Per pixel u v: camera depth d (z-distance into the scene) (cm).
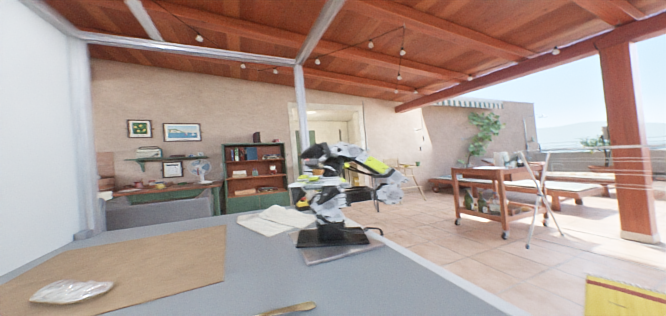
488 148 491.5
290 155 315.8
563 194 236.1
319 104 336.7
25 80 62.5
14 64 59.7
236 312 35.3
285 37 183.4
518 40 196.3
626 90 159.6
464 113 466.4
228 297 39.3
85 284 42.0
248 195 263.2
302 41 189.2
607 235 173.6
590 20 168.1
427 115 424.4
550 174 353.3
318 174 56.0
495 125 476.9
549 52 196.0
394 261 49.3
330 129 584.8
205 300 38.8
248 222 85.5
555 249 154.9
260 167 297.9
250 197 263.6
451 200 322.1
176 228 83.3
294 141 318.4
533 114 570.7
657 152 395.9
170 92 263.1
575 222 205.9
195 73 274.4
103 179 218.5
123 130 244.0
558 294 108.3
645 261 133.7
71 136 78.1
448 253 157.2
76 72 81.0
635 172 158.8
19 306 39.4
